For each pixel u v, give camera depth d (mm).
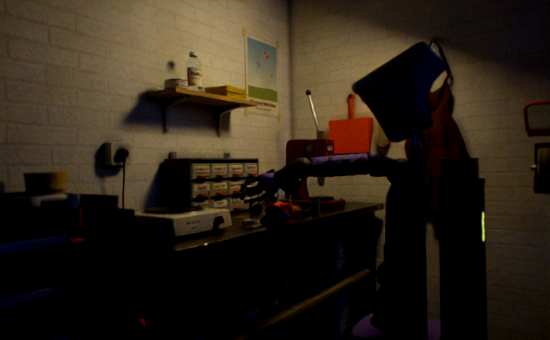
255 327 1385
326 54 2359
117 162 1491
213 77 1963
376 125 2192
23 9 1284
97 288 948
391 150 2146
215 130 1969
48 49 1344
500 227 1860
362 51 2232
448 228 1287
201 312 1483
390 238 1416
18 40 1271
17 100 1266
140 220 1222
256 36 2237
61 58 1378
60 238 836
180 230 1155
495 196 1870
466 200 1258
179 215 1190
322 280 1809
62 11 1383
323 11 2367
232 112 2070
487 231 1891
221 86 1827
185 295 1802
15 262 798
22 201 841
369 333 1376
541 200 1768
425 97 1258
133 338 918
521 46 1804
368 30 2211
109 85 1520
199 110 1886
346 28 2285
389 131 1252
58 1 1372
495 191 1870
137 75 1619
